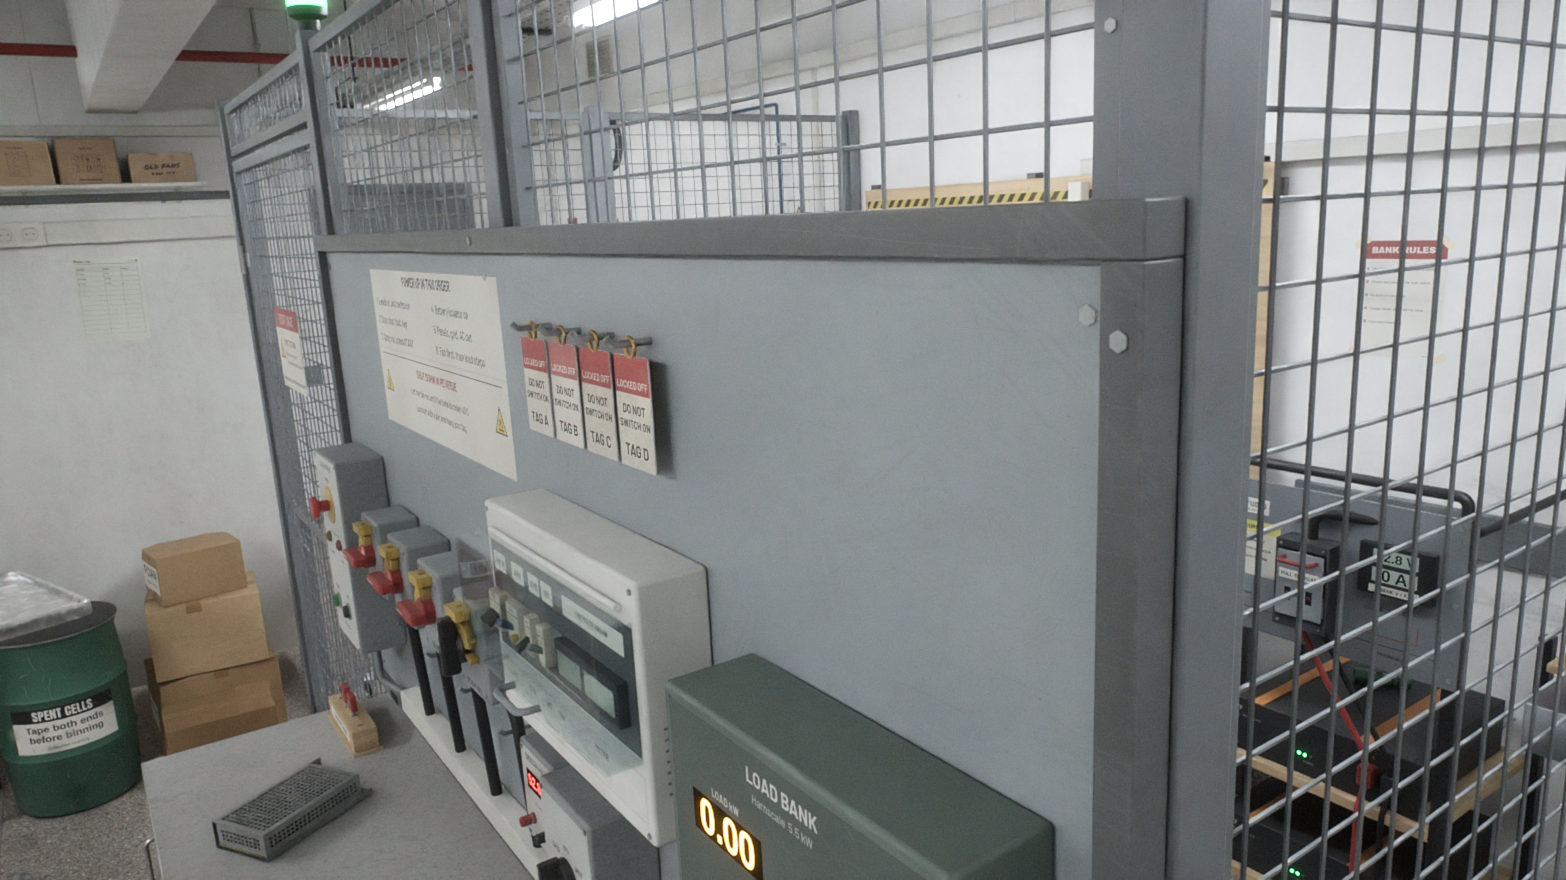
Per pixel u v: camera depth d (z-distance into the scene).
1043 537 0.615
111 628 3.520
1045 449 0.602
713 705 0.818
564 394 1.117
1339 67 2.700
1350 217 2.737
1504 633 2.593
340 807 1.764
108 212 3.744
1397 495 2.752
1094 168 0.583
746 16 4.803
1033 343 0.597
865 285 0.712
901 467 0.711
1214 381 0.550
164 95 5.966
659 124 5.612
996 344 0.621
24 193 5.512
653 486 1.029
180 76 5.996
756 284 0.822
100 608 3.552
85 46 4.812
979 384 0.638
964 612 0.682
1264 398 0.622
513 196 1.295
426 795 1.814
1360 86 2.665
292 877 1.600
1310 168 2.802
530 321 1.163
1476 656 2.655
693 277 0.900
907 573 0.724
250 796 1.838
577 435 1.106
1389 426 0.712
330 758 1.958
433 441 1.644
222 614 3.768
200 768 1.944
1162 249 0.518
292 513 3.219
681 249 0.879
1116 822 0.583
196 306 3.942
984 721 0.683
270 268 2.833
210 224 3.901
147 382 3.888
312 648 3.311
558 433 1.148
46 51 5.376
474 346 1.406
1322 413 2.882
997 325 0.618
